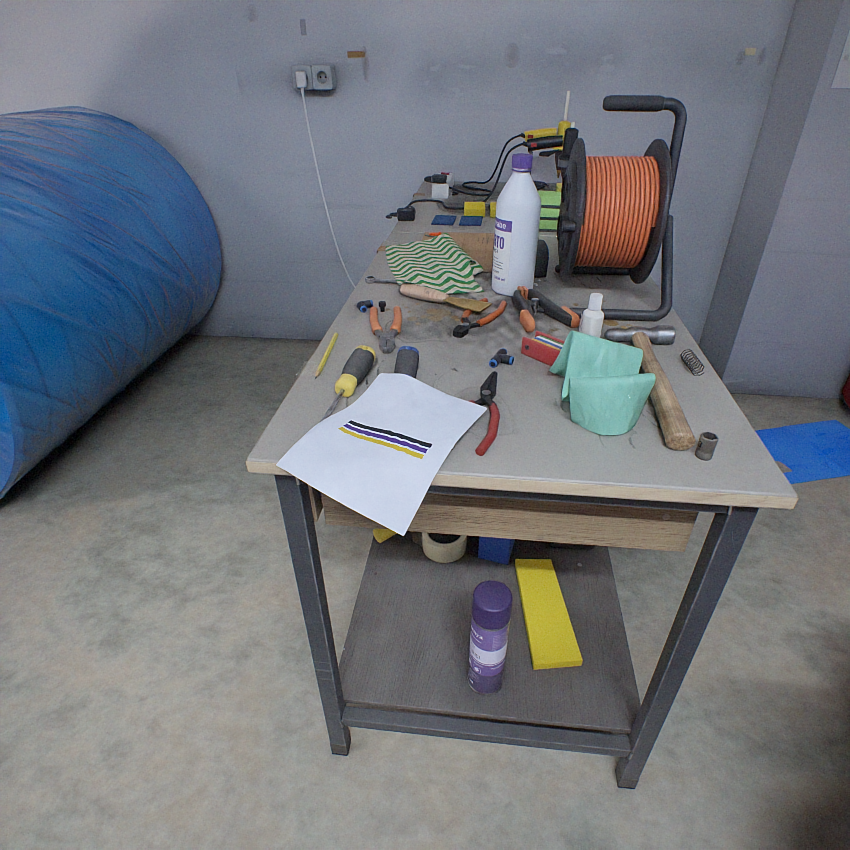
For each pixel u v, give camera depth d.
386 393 0.722
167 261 1.933
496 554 1.240
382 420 0.680
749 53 1.799
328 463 0.621
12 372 1.321
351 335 0.907
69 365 1.511
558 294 1.056
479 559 1.263
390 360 0.831
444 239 1.313
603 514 0.711
